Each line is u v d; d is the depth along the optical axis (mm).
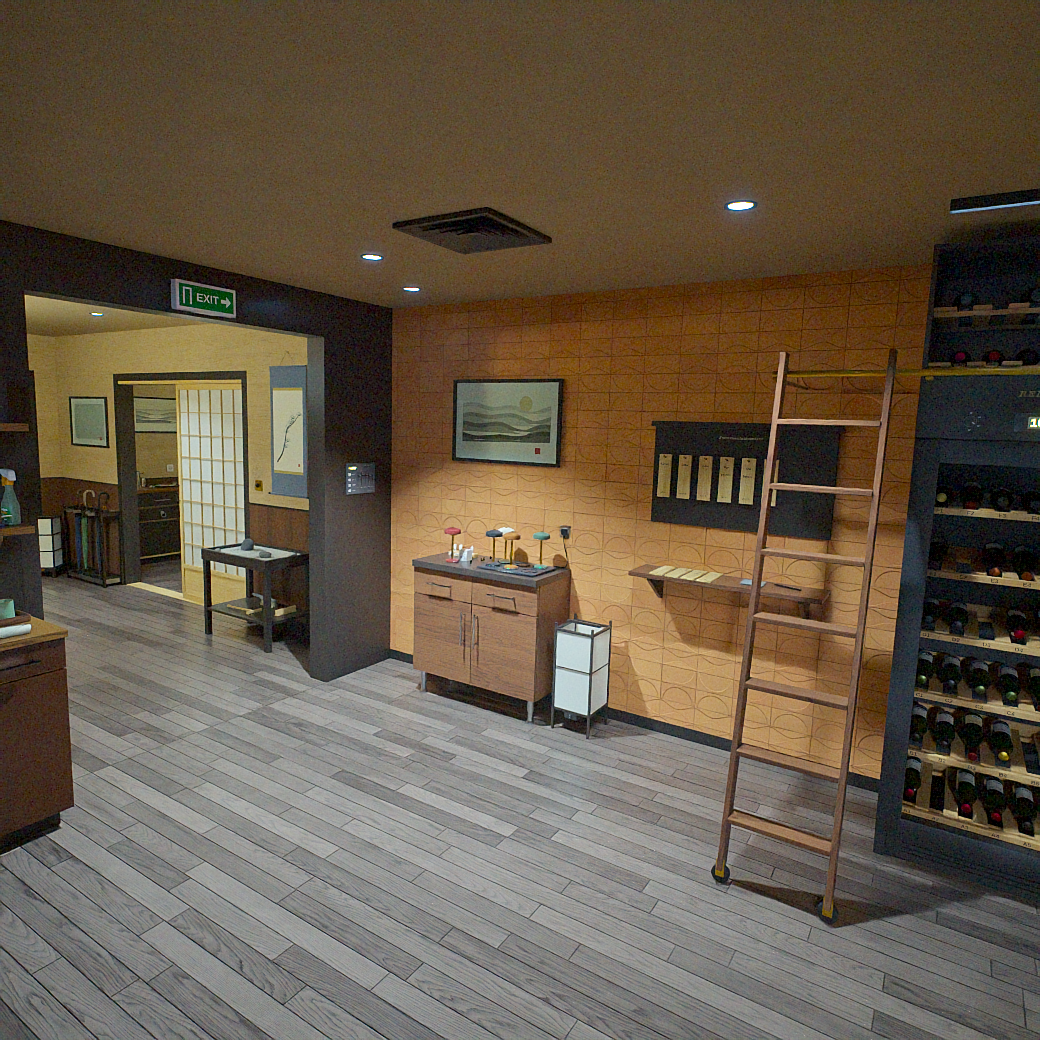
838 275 3211
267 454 5525
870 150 1839
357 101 1647
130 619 5735
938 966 2247
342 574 4527
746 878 2659
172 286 3378
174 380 6131
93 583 6894
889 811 2750
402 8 1270
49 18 1338
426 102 1641
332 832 2872
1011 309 2465
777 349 3385
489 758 3548
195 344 5900
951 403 2515
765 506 2662
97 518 6801
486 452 4366
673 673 3834
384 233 2806
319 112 1713
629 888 2581
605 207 2385
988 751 2739
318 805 3069
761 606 3541
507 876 2628
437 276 3605
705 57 1405
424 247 3012
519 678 3931
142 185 2305
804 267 3161
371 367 4571
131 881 2534
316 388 4289
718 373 3549
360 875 2607
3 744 2616
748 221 2494
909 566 2633
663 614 3833
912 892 2608
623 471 3883
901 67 1420
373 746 3639
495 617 3982
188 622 5702
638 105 1623
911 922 2446
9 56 1487
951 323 2823
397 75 1517
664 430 3715
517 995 2082
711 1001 2082
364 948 2248
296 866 2650
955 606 2809
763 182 2099
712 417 3586
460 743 3704
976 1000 2116
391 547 4892
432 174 2118
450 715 4053
